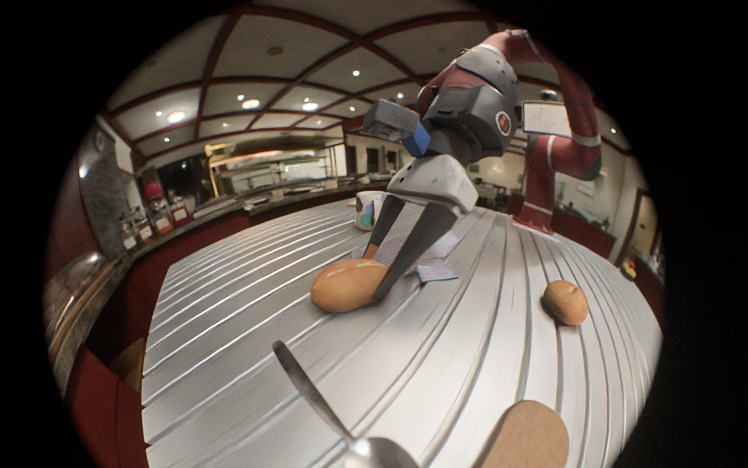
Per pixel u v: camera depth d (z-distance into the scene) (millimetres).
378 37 652
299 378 138
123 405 134
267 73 1176
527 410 79
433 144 124
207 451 77
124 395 155
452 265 272
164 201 637
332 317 209
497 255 298
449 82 89
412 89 2037
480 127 90
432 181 127
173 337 174
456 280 237
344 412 115
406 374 148
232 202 811
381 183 1510
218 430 94
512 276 236
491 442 73
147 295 540
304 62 1125
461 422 96
